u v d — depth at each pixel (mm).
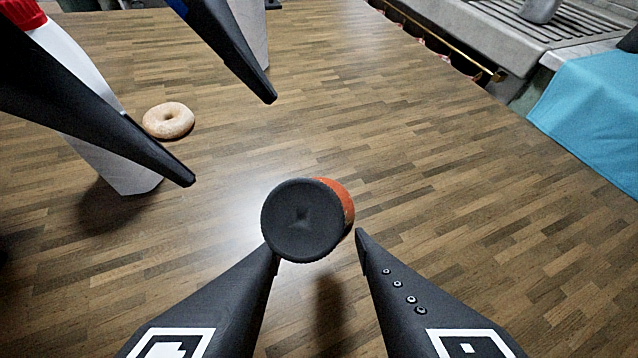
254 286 88
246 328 74
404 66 676
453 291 324
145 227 337
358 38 754
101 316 272
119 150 87
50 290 282
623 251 385
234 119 484
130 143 84
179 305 76
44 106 71
